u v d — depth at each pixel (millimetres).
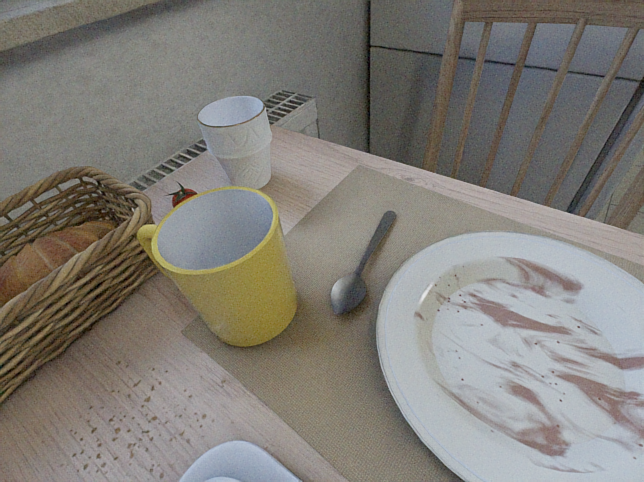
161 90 530
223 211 258
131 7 422
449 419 198
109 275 272
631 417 198
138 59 487
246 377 247
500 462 181
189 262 255
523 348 235
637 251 291
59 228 335
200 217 252
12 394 256
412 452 205
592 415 204
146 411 238
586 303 249
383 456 205
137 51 482
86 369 264
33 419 242
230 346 265
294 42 713
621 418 200
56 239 288
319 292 290
